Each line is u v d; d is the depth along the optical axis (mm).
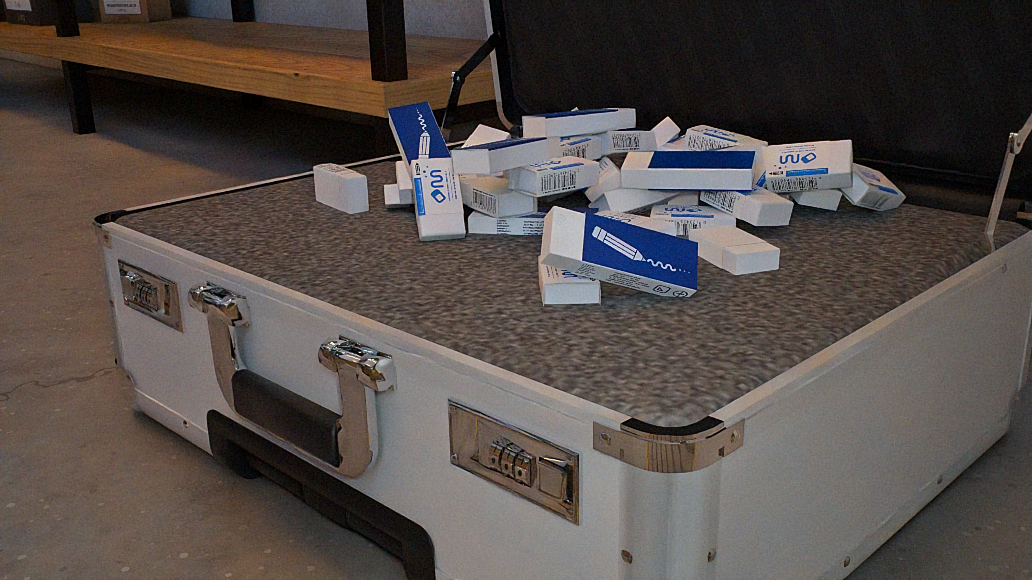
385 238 520
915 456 447
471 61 740
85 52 1377
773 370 355
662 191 534
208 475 537
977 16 513
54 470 546
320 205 588
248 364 480
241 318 462
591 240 412
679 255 424
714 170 506
